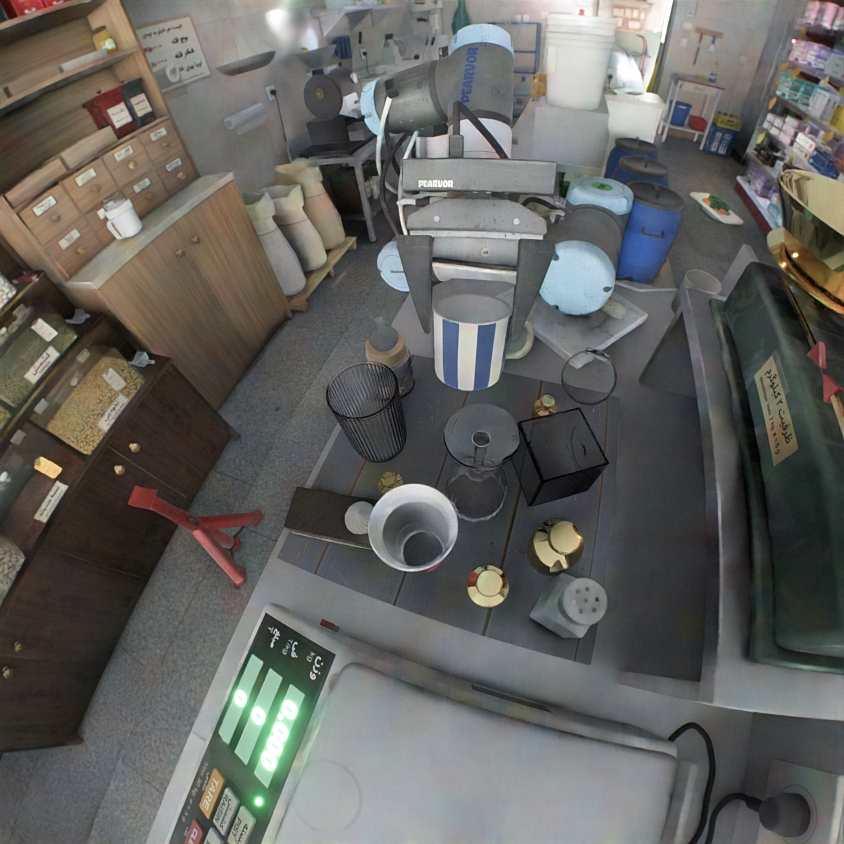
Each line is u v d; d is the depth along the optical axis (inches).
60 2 23.01
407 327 23.74
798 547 6.43
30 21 20.53
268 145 75.39
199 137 57.91
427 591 14.71
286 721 9.71
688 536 14.57
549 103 41.38
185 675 41.85
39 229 32.85
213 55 51.98
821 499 6.07
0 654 26.11
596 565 14.44
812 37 55.14
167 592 48.65
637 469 16.69
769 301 9.31
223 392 65.40
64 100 33.04
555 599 11.53
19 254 36.19
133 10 34.63
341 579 15.31
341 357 71.57
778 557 7.02
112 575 41.44
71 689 34.93
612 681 11.96
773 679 6.24
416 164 9.81
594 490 16.29
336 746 8.06
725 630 7.14
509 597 14.21
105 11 28.73
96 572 38.94
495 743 7.81
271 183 81.04
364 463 18.38
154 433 45.36
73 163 34.15
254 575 49.44
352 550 15.99
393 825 6.86
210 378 61.41
